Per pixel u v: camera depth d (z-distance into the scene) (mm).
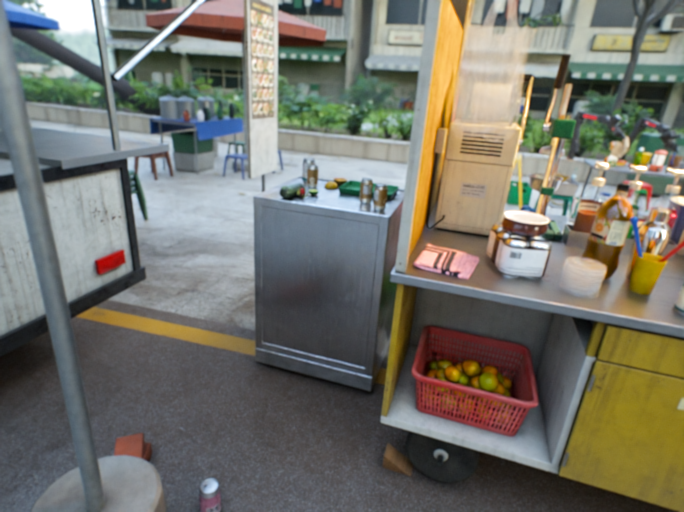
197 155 6220
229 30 6982
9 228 1616
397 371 1570
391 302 2143
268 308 2010
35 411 1803
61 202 1796
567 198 4222
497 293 1181
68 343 961
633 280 1233
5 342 1657
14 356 2128
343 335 1929
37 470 1547
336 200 1844
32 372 2026
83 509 1154
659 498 1249
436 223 1639
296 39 6968
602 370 1173
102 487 1152
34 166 819
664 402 1151
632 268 1307
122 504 1166
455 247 1499
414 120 1108
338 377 2017
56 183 1761
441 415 1484
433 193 1833
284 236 1849
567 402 1284
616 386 1176
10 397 1870
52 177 1726
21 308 1714
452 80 1752
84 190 1891
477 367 1563
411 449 1573
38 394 1895
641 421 1188
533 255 1243
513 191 5559
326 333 1955
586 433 1250
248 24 2922
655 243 1247
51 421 1757
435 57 1141
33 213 840
